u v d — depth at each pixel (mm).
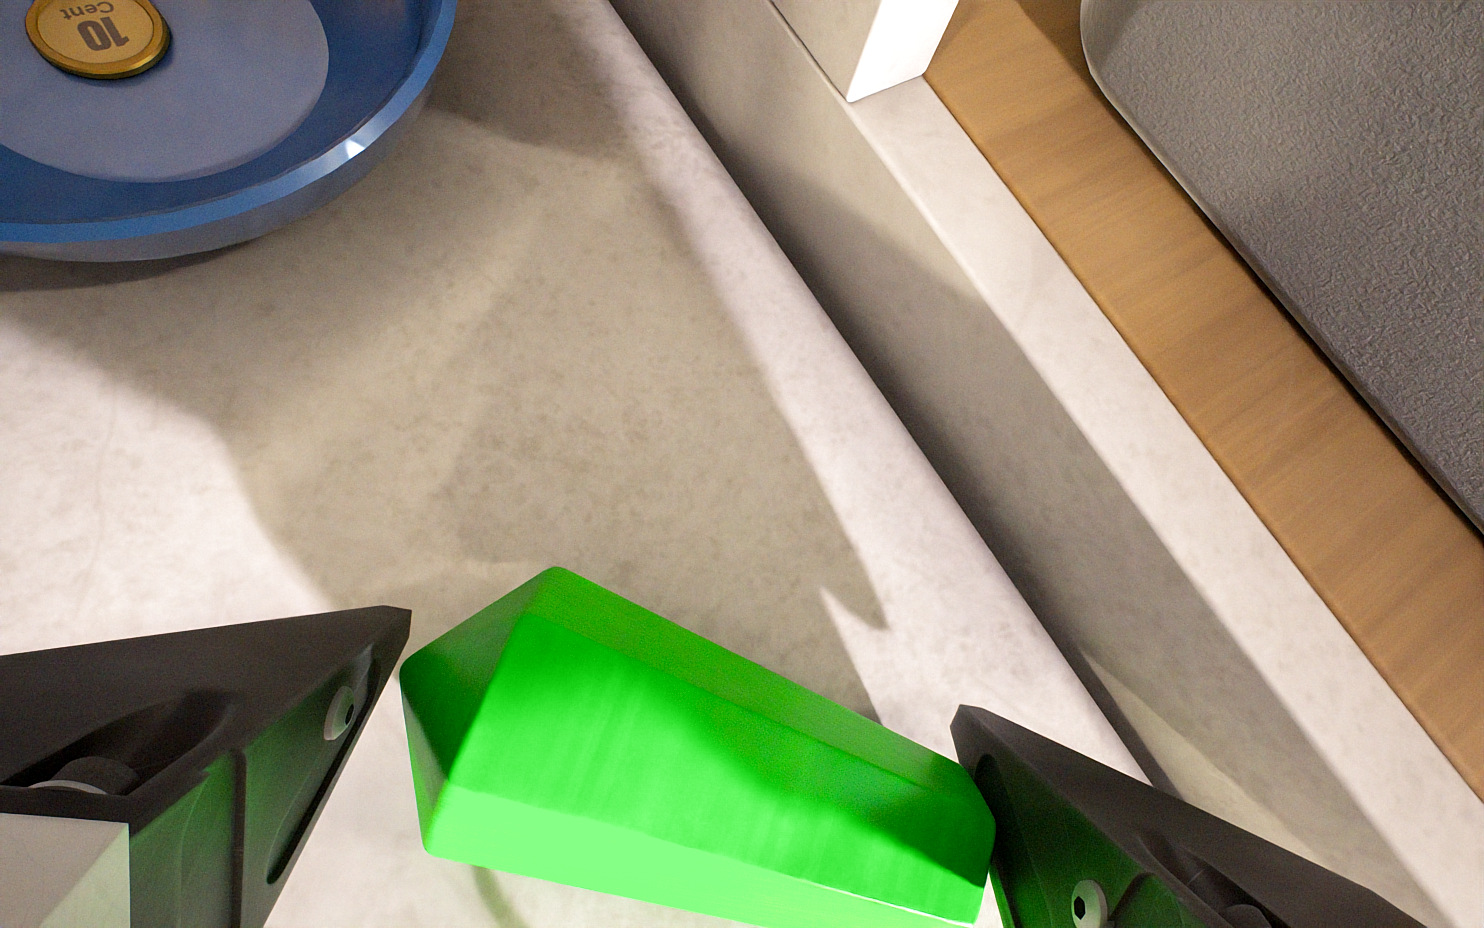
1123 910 87
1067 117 148
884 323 161
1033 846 104
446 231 153
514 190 158
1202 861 90
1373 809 117
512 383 146
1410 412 132
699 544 143
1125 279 139
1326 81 116
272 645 93
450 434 141
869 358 172
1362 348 132
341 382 139
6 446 126
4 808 55
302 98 151
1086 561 143
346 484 134
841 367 161
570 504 141
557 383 148
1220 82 129
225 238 125
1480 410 123
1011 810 113
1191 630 129
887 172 137
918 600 149
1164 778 155
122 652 82
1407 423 133
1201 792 147
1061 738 146
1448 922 114
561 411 146
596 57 173
